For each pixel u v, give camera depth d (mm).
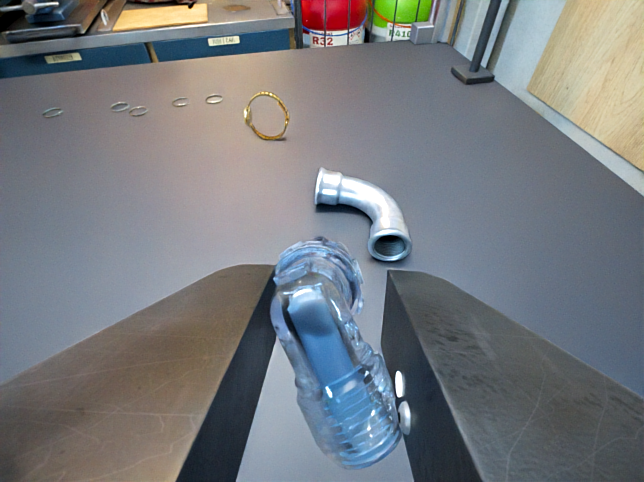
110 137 500
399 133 500
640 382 258
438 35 736
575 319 295
